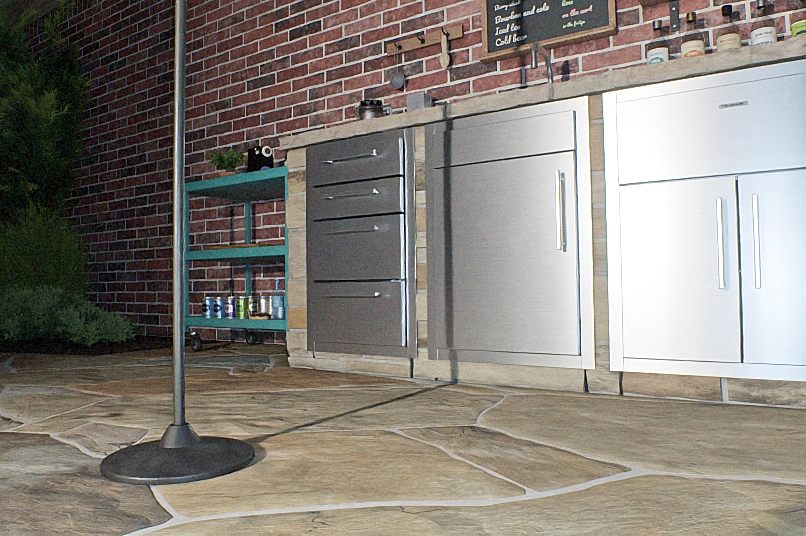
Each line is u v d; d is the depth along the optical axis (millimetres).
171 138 3980
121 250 4280
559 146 1798
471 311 1945
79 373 2274
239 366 2461
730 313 1531
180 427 1096
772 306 1478
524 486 960
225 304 2989
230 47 3673
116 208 4322
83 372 2302
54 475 1021
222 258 2921
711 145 1567
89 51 4597
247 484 978
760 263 1495
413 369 2099
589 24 2435
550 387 1824
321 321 2296
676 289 1605
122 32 4348
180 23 1130
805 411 1436
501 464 1074
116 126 4354
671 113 1624
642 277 1655
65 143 4033
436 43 2836
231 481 993
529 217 1843
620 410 1509
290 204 2430
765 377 1501
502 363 1905
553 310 1794
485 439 1251
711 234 1560
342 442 1243
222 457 1066
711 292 1557
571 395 1731
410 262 2105
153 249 4061
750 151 1515
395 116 2127
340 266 2250
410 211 2109
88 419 1467
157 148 4067
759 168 1503
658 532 761
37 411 1561
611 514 827
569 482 967
